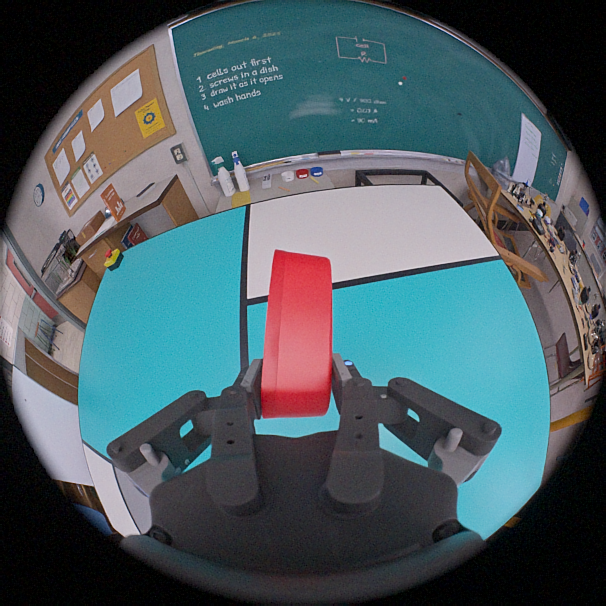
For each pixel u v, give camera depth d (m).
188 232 0.646
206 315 0.455
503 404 0.252
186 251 0.590
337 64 0.507
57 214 0.591
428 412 0.059
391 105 0.718
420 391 0.072
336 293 0.446
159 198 0.768
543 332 0.934
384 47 0.336
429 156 0.996
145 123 0.553
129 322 0.474
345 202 0.619
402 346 0.368
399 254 0.485
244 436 0.051
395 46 0.303
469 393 0.292
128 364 0.403
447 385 0.312
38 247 0.521
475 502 0.133
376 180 1.190
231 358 0.395
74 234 0.866
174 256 0.588
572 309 0.339
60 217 0.639
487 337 0.340
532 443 0.141
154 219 1.118
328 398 0.106
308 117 0.798
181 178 0.956
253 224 0.608
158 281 0.540
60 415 0.202
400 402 0.073
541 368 0.247
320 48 0.406
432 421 0.056
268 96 0.662
